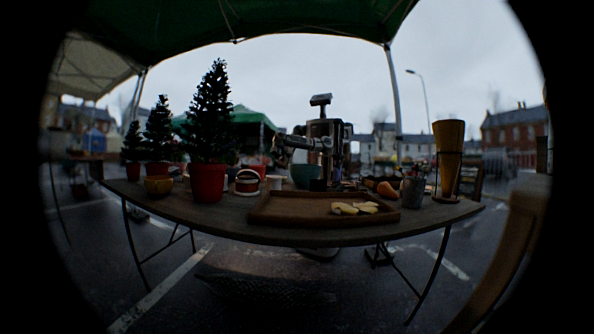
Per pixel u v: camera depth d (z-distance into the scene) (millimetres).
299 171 744
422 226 272
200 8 905
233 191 630
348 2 936
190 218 308
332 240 280
